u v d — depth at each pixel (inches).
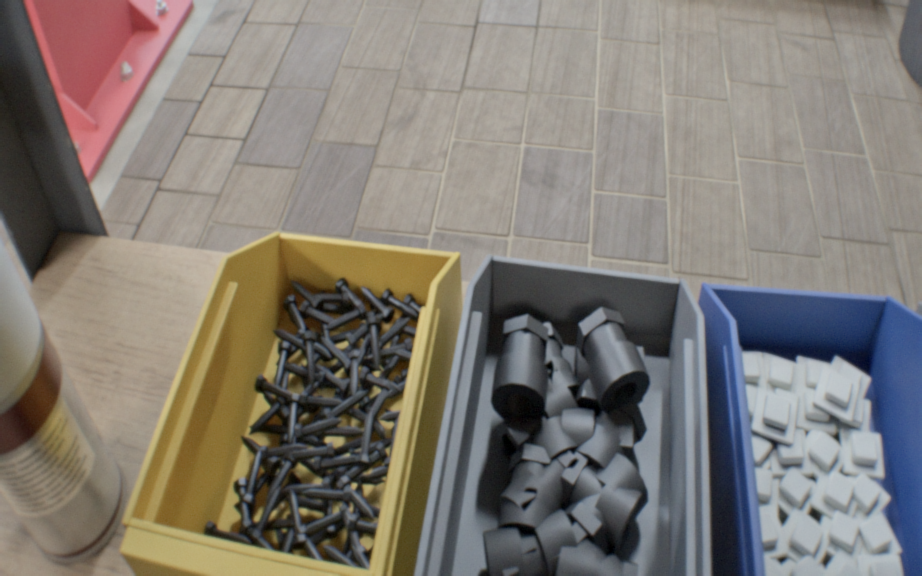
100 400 14.83
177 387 11.45
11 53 14.70
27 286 44.42
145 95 55.48
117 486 13.24
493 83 55.32
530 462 12.88
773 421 13.18
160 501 10.71
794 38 58.74
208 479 12.67
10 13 14.07
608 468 12.74
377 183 49.30
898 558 11.93
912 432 12.70
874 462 12.91
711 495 12.54
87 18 52.76
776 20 60.23
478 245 46.05
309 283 16.10
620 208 47.71
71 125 52.07
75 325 15.97
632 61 56.78
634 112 53.23
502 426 13.42
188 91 55.59
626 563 11.75
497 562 11.76
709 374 13.36
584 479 12.67
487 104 53.97
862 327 14.69
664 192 48.53
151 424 14.52
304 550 12.87
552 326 14.66
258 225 47.23
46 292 16.54
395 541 10.38
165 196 48.97
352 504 13.40
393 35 59.15
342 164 50.41
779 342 15.18
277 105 54.31
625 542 12.92
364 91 55.00
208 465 12.65
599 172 49.67
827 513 12.51
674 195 48.35
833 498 12.50
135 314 16.16
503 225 46.95
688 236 46.24
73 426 11.76
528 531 12.25
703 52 57.46
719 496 11.97
